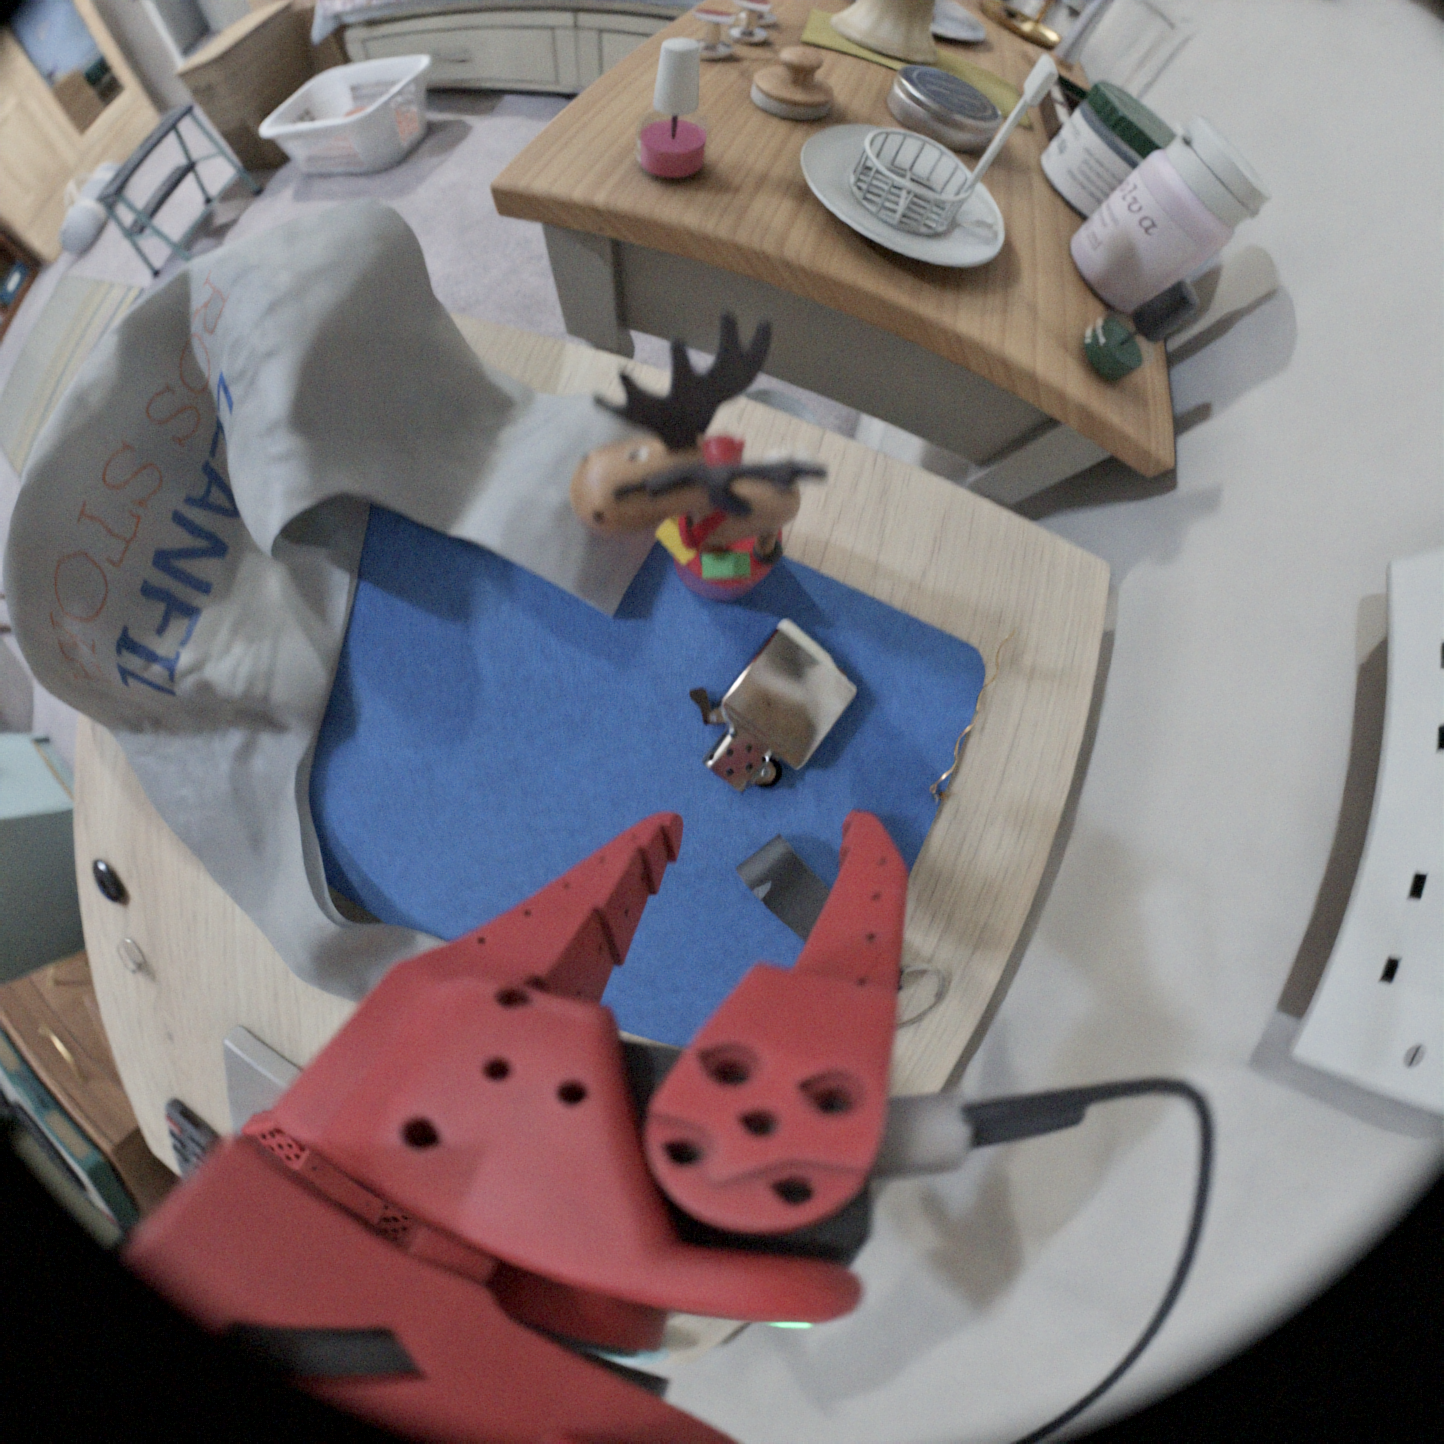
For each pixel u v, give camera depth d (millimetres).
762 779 162
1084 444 237
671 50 117
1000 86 240
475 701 160
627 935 82
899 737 179
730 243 178
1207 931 113
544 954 61
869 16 203
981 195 190
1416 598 58
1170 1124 71
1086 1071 123
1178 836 150
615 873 85
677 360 73
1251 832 116
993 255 179
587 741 164
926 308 182
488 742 159
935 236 187
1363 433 98
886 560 193
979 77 238
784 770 172
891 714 180
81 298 711
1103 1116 99
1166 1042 99
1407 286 61
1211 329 192
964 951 171
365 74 795
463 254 954
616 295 256
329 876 138
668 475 75
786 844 156
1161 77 206
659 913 157
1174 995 110
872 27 208
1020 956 201
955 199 164
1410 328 65
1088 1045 131
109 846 110
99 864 101
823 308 231
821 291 190
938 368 243
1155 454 194
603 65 934
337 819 144
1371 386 91
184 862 124
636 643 172
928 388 262
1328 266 104
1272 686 130
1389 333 77
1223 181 108
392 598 161
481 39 828
